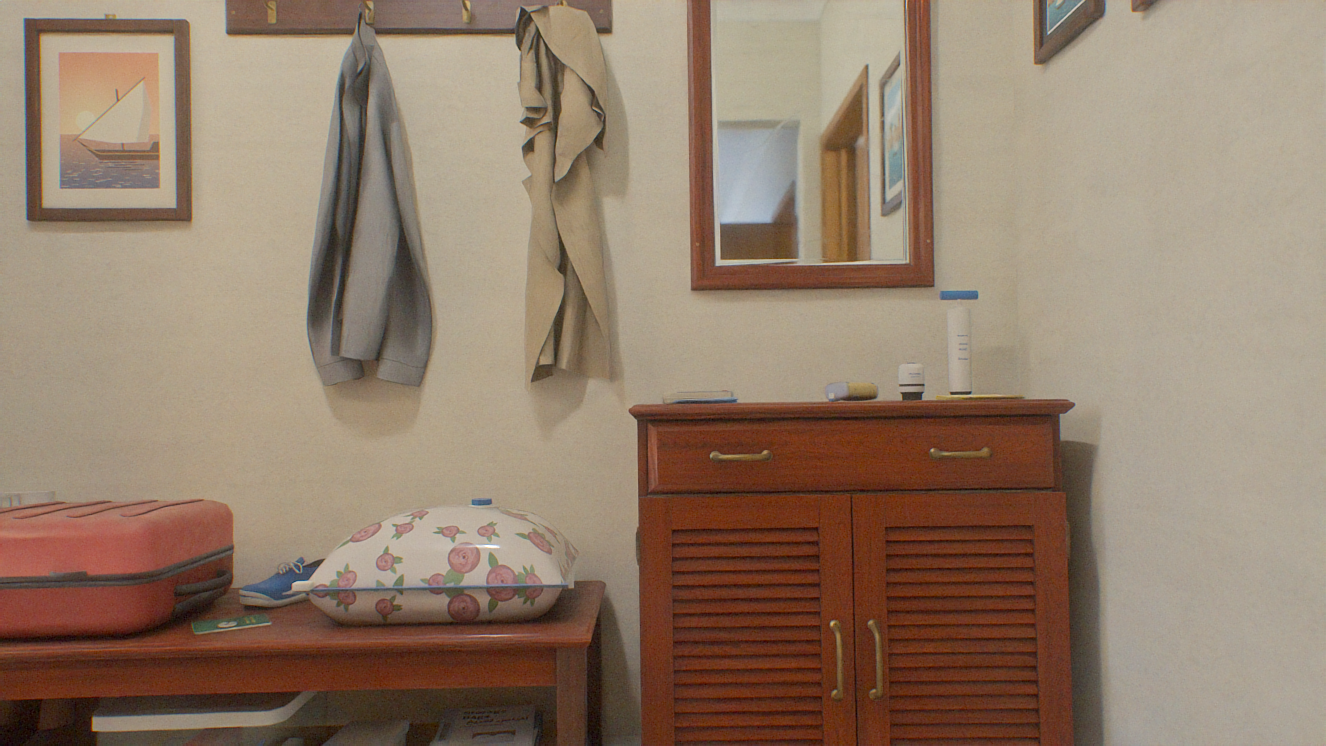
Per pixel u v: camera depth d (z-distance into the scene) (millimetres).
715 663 1726
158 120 2127
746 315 2138
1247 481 1328
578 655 1630
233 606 1899
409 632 1655
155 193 2124
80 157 2124
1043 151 1995
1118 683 1707
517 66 2147
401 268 2107
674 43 2151
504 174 2141
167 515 1741
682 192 2143
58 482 2117
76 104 2126
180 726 1701
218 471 2121
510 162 2142
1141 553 1617
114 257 2130
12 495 2086
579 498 2126
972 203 2148
